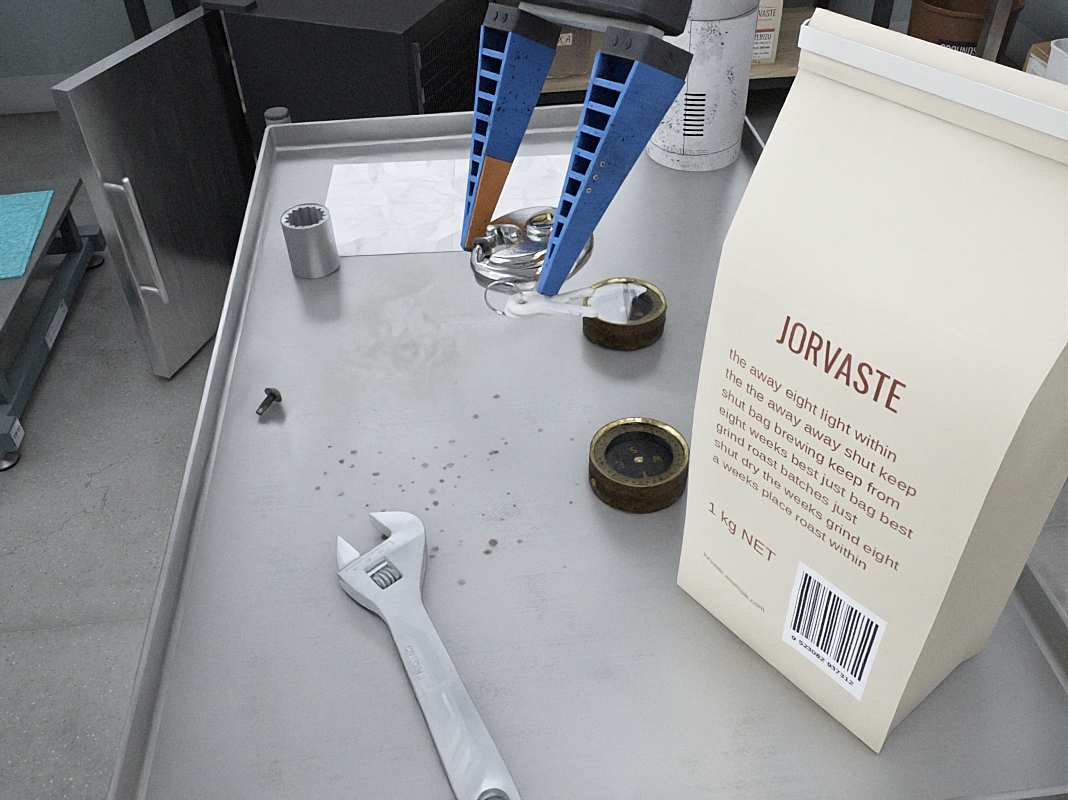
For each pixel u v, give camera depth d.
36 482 1.834
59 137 2.973
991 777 0.455
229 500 0.602
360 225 0.852
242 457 0.632
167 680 0.504
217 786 0.460
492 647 0.516
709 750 0.468
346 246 0.826
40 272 2.393
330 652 0.516
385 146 0.970
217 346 0.682
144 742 0.473
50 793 1.363
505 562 0.560
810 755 0.465
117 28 2.976
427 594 0.544
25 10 2.914
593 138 0.455
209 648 0.519
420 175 0.920
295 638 0.523
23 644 1.555
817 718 0.480
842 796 0.449
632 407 0.661
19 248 1.975
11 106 3.098
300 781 0.461
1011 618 0.523
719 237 0.825
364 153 0.959
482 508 0.592
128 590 1.633
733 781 0.456
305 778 0.462
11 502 1.796
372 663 0.510
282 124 0.956
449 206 0.874
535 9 0.495
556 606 0.535
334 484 0.611
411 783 0.459
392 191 0.897
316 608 0.538
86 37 2.984
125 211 1.817
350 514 0.591
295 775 0.463
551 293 0.478
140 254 1.881
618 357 0.703
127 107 1.764
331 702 0.493
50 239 2.020
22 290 1.871
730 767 0.462
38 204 2.114
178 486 1.818
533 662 0.508
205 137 1.984
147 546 1.707
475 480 0.611
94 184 1.750
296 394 0.679
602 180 0.450
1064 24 2.974
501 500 0.597
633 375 0.687
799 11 3.099
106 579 1.652
